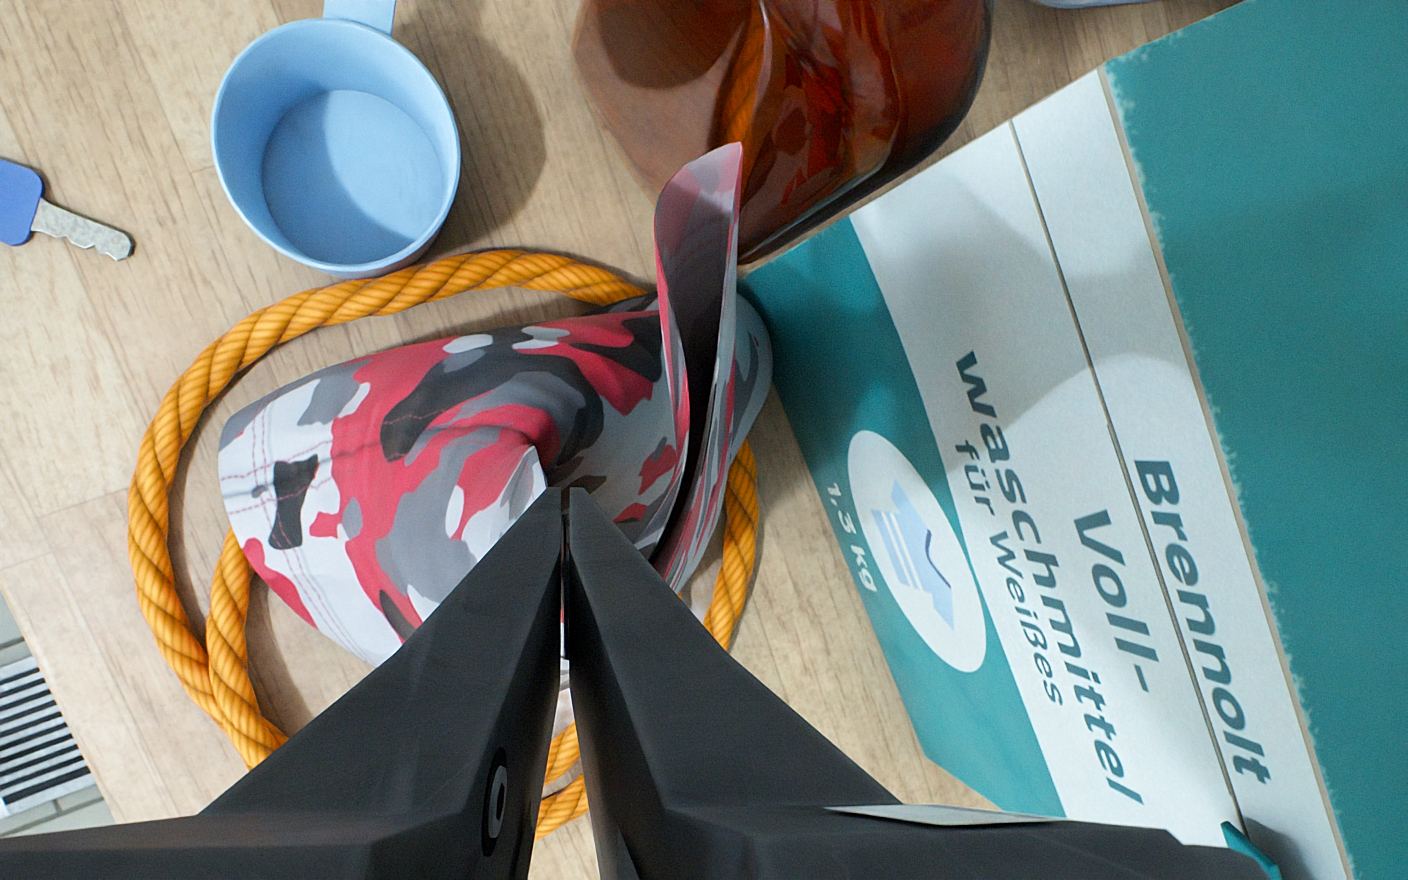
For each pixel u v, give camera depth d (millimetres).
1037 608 271
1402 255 177
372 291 344
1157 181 167
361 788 75
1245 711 205
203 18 341
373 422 298
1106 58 402
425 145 357
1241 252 172
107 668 367
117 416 355
